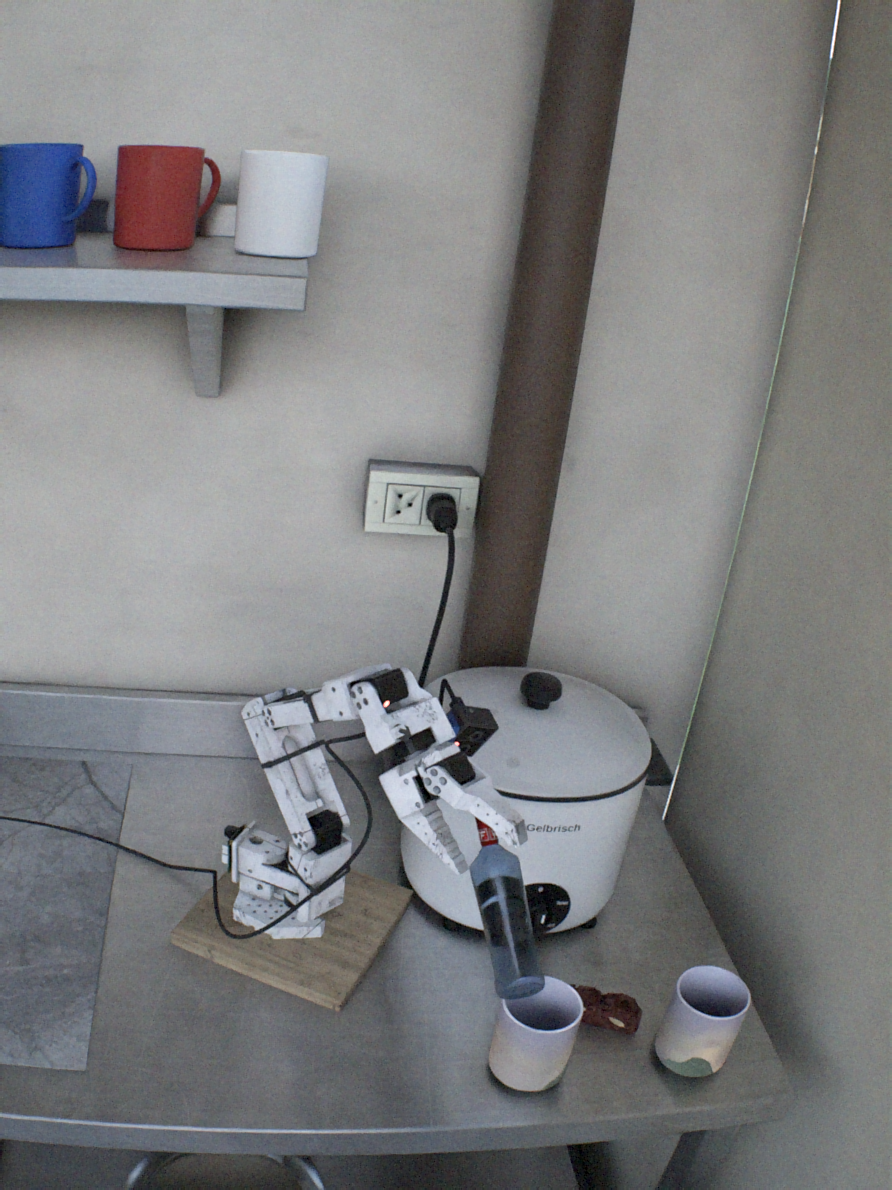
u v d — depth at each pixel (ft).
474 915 3.408
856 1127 2.949
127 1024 2.882
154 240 2.881
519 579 3.770
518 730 3.360
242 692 4.189
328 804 3.196
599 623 4.296
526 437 3.541
